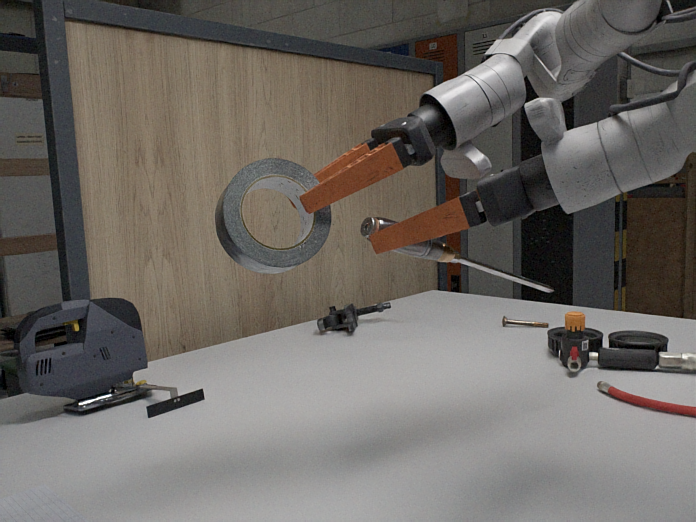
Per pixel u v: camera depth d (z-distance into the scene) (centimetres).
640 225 470.2
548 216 300.3
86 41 123.9
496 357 120.2
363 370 115.4
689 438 81.6
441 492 70.3
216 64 146.0
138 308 135.4
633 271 477.6
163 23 134.3
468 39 316.6
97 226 127.8
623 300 339.4
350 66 178.5
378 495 70.2
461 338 135.0
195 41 141.6
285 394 104.2
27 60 520.0
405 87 197.1
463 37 318.3
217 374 116.5
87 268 125.6
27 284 467.0
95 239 127.6
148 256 136.4
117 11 126.8
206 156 145.6
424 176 207.0
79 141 124.1
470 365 115.9
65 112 120.6
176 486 74.1
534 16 77.5
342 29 428.7
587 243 300.8
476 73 74.0
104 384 101.6
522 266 312.4
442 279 216.1
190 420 94.5
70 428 93.2
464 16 366.7
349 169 68.4
